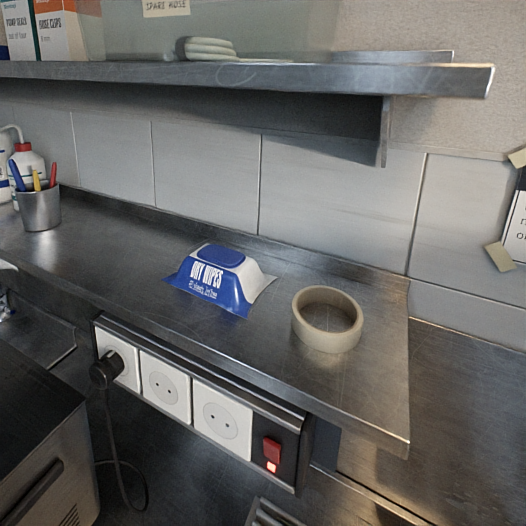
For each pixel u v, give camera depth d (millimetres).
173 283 450
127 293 429
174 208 634
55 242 553
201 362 383
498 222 389
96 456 646
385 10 392
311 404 299
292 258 515
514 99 355
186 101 560
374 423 275
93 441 672
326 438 362
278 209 526
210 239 583
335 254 498
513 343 412
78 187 746
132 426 703
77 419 475
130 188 680
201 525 551
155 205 660
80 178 751
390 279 449
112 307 413
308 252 499
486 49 356
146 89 596
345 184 465
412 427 496
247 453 354
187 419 391
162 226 627
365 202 458
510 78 353
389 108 238
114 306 411
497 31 348
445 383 456
